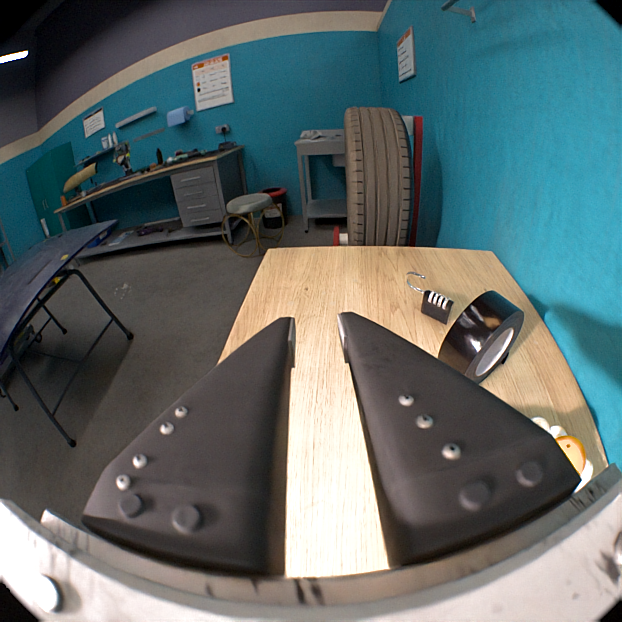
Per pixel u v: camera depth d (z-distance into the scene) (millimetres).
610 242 241
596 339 287
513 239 556
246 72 2071
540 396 319
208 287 2085
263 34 1769
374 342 77
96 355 1555
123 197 2984
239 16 1585
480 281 552
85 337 1711
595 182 245
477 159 674
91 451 999
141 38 1558
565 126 271
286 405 65
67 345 1645
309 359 422
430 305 461
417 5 660
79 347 1623
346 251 675
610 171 202
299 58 1973
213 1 1390
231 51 1888
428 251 660
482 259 625
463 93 635
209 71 2021
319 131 2485
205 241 2796
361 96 2219
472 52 473
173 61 1880
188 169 2140
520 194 492
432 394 52
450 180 928
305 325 481
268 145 2623
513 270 570
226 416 50
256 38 1799
